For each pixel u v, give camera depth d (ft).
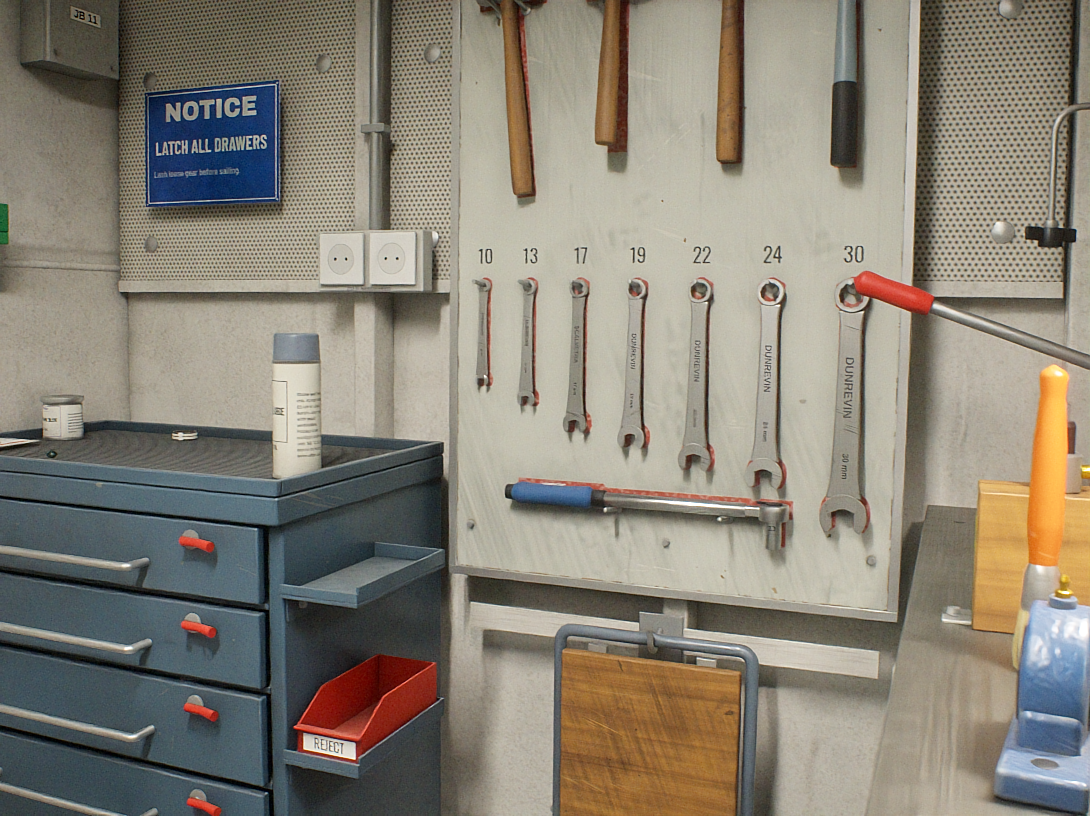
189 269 6.405
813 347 4.831
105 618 4.704
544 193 5.258
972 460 4.930
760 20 4.804
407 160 5.798
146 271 6.530
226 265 6.300
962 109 4.738
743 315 4.939
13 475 4.843
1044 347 3.835
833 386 4.811
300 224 6.085
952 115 4.755
